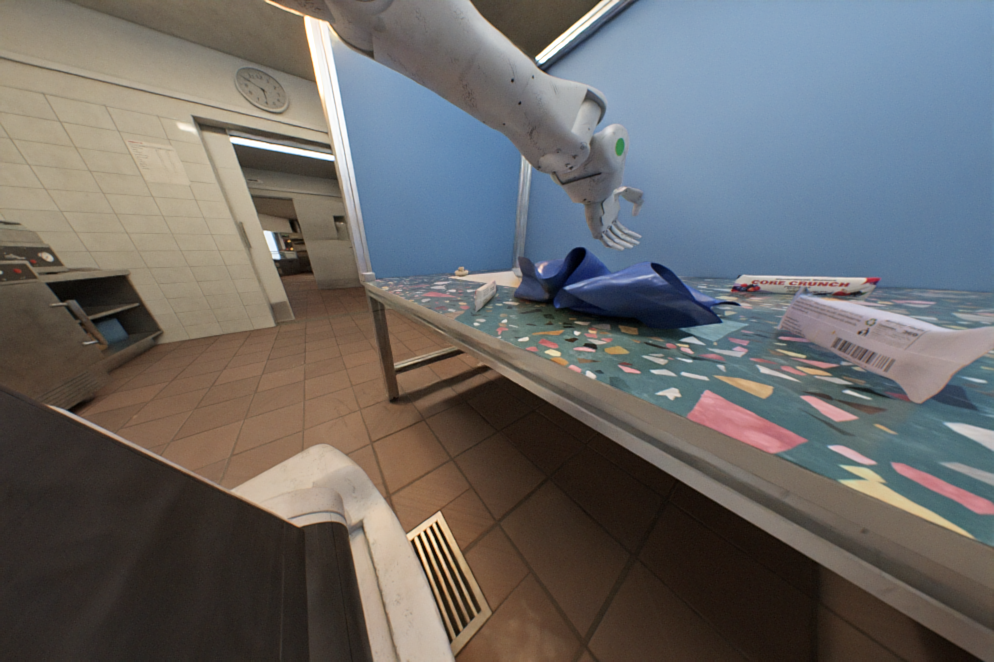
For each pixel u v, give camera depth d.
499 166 0.943
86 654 0.075
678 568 0.446
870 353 0.139
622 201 0.756
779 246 0.530
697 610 0.394
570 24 1.288
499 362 0.252
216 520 0.141
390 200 0.752
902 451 0.093
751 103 0.513
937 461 0.088
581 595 0.415
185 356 1.467
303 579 0.174
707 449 0.110
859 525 0.081
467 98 0.261
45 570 0.078
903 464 0.088
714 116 0.560
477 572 0.447
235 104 1.510
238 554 0.140
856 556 0.089
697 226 0.630
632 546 0.481
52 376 0.830
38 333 0.827
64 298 1.384
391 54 0.227
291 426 0.842
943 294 0.371
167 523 0.117
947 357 0.113
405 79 0.665
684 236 0.656
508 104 0.263
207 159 1.524
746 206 0.554
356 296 3.465
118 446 0.118
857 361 0.145
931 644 0.356
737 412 0.117
